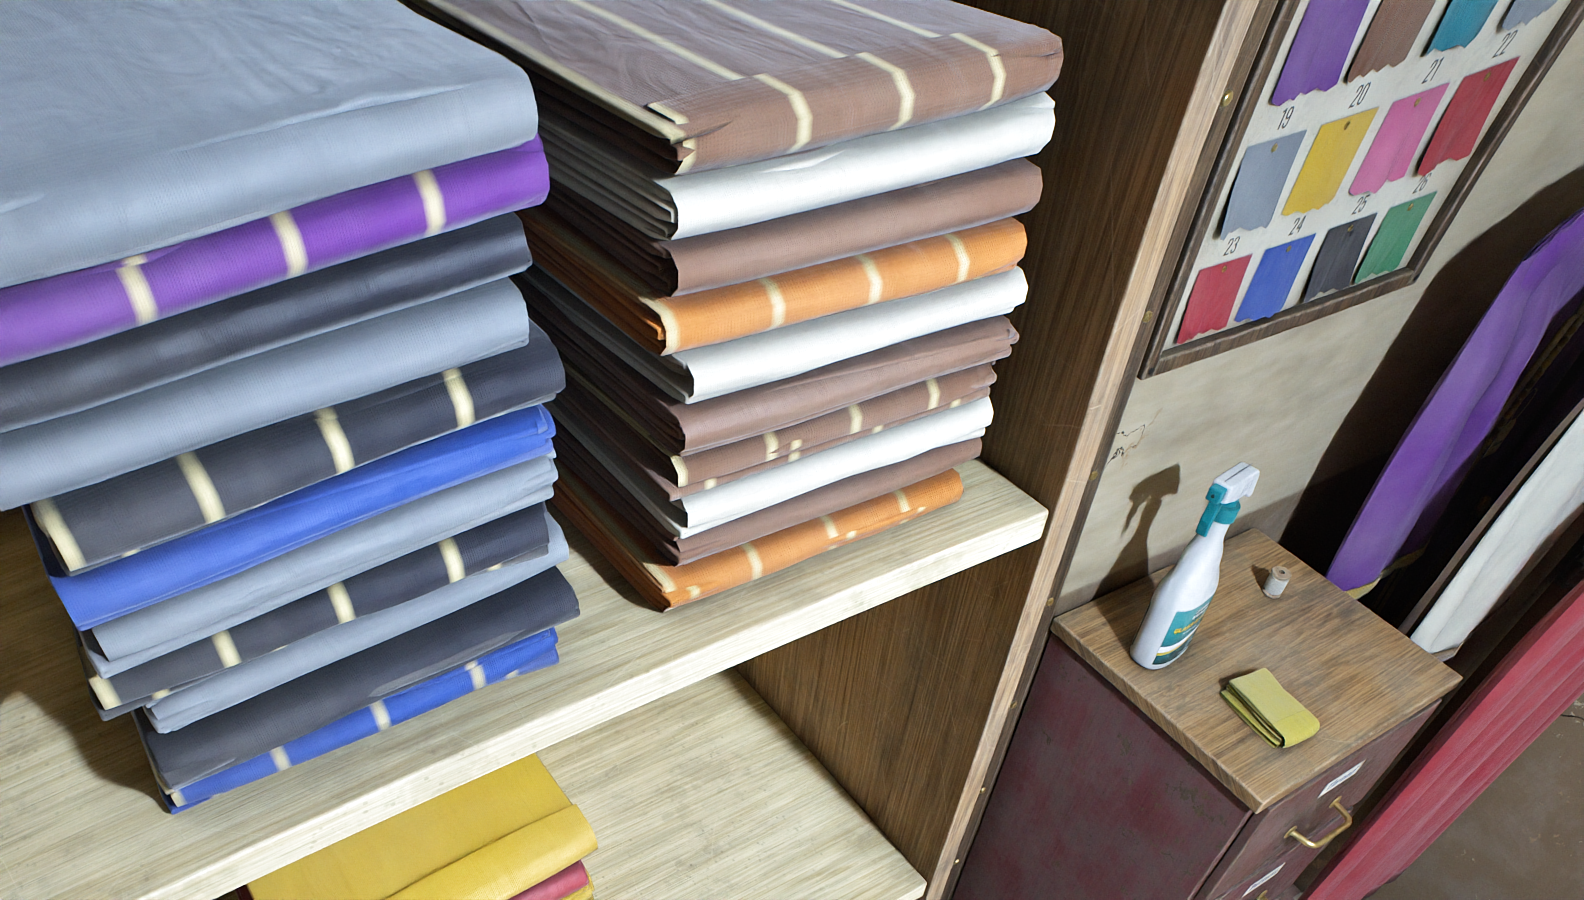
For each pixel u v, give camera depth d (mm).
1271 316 1074
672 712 958
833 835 876
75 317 267
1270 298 1043
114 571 329
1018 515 547
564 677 477
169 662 370
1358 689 1256
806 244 374
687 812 892
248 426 320
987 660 658
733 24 384
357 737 446
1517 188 1168
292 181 267
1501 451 1385
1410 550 1391
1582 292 1166
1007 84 366
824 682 855
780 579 515
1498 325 1117
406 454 359
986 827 1690
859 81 342
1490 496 1433
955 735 726
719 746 934
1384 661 1286
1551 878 1771
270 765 433
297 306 304
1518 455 1376
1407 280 1147
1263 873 1428
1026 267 487
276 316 303
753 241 366
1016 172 403
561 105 378
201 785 425
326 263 298
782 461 459
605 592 511
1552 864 1759
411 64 289
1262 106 844
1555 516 1160
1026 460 549
